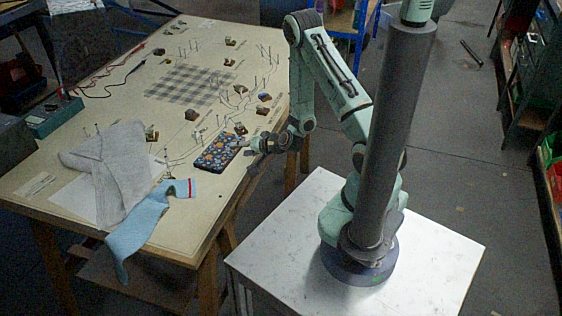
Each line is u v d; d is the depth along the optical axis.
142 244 0.869
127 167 1.013
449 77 3.099
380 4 3.429
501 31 3.215
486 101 2.840
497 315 1.597
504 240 1.890
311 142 2.439
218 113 1.265
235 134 1.153
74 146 1.125
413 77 0.449
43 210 0.941
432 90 2.943
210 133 1.184
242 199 1.650
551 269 1.771
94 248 1.812
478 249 0.899
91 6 1.872
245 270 0.846
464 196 2.109
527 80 2.160
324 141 2.449
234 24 1.817
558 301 1.652
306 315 0.771
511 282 1.717
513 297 1.662
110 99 1.316
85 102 1.299
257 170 0.922
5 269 1.719
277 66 1.514
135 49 1.577
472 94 2.910
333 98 0.717
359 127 0.672
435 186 2.163
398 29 0.421
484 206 2.057
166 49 1.607
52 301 1.610
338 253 0.829
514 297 1.663
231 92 1.364
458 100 2.843
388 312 0.779
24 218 1.938
